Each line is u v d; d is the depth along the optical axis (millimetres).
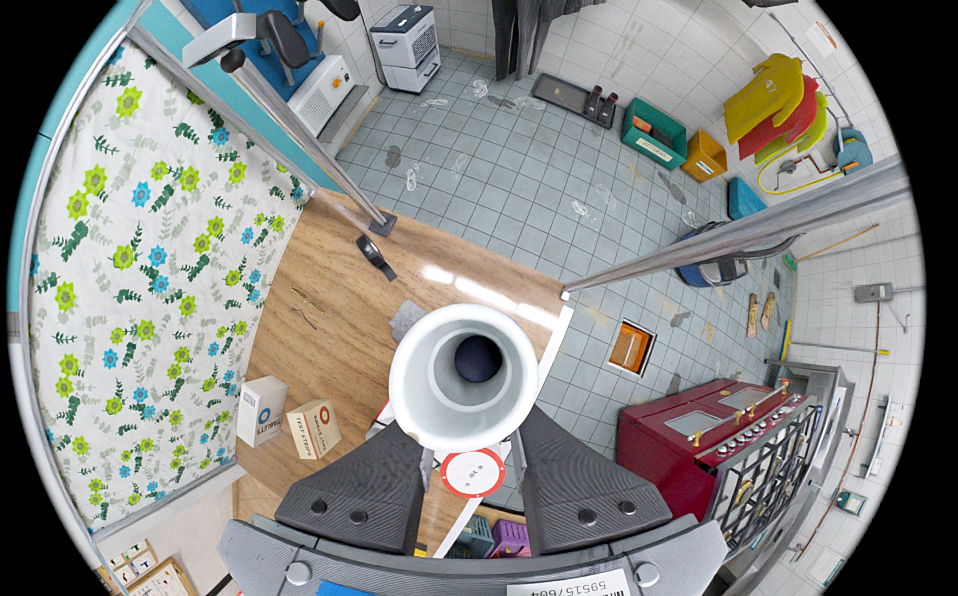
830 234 811
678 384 1418
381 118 1549
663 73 1034
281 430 636
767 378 1389
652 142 1345
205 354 465
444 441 50
